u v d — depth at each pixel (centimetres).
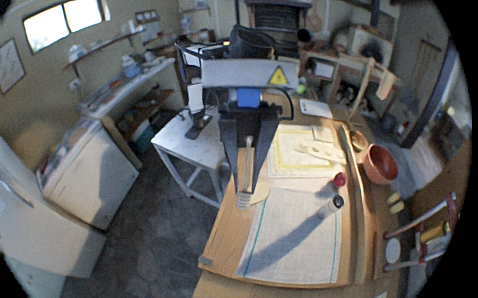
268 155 61.8
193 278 80.8
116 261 83.8
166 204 130.8
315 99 99.6
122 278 72.2
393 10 70.4
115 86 139.3
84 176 85.7
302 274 27.6
